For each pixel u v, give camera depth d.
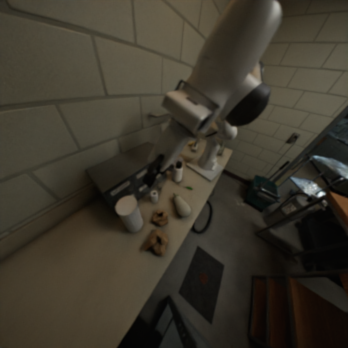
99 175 0.468
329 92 0.954
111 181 0.447
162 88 0.675
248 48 0.111
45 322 0.270
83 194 0.544
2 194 0.311
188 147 1.216
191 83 0.148
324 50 0.858
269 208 1.668
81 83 0.358
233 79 0.133
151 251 0.450
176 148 0.196
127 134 0.631
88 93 0.389
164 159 0.211
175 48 0.600
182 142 0.193
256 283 0.924
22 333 0.248
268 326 0.634
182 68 0.728
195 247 1.203
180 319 0.395
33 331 0.254
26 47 0.233
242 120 0.212
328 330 0.488
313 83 0.998
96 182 0.436
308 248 1.215
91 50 0.335
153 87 0.615
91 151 0.503
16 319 0.264
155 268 0.405
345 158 2.023
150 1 0.389
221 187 1.973
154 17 0.431
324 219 1.451
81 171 0.504
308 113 1.125
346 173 1.082
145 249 0.421
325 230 1.219
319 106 1.044
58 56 0.284
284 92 1.176
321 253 1.017
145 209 0.603
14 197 0.339
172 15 0.487
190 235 1.304
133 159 0.580
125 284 0.361
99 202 0.610
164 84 0.671
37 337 0.248
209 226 1.404
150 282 0.371
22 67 0.243
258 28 0.100
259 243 1.256
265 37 0.107
